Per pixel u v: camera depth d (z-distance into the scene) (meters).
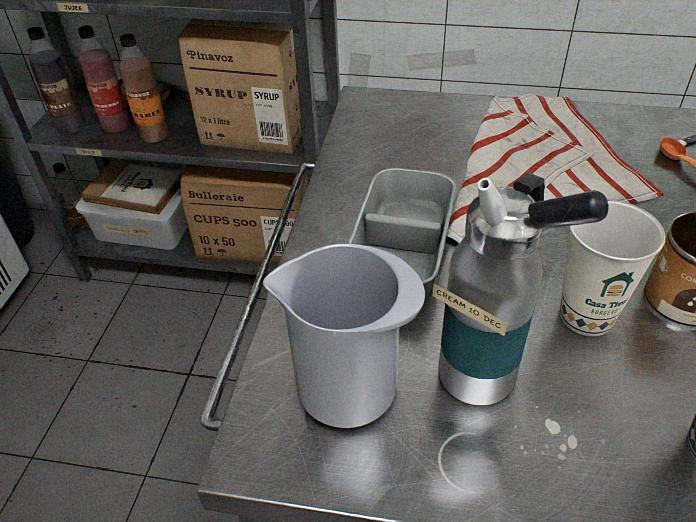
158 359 1.804
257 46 1.416
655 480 0.591
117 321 1.909
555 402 0.653
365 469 0.606
